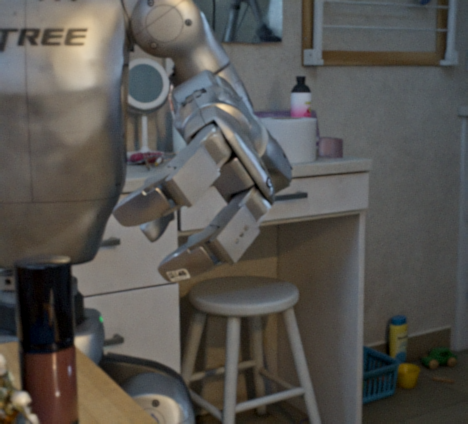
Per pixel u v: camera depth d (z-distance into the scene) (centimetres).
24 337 44.4
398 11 256.4
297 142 192.5
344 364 217.4
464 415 235.0
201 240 57.0
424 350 280.9
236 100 72.8
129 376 84.2
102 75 75.5
